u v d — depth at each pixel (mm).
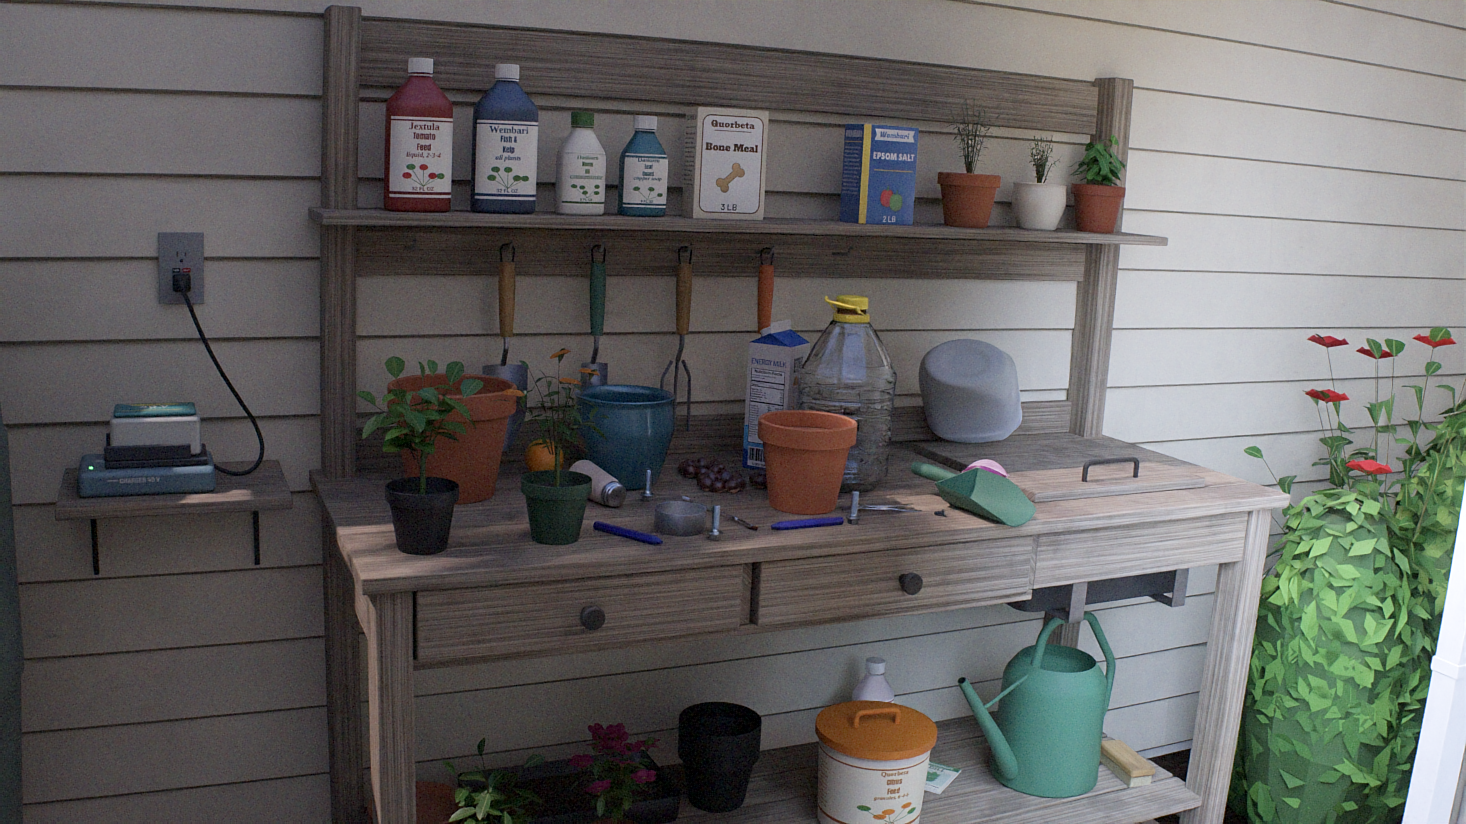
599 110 2216
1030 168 2613
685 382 2377
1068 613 2171
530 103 2033
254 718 2160
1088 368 2686
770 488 2031
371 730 1717
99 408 1963
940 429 2469
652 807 2211
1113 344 2790
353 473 2082
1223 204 2848
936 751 2570
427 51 2058
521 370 2182
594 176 2102
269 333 2053
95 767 2055
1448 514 2639
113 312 1949
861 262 2462
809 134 2397
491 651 1706
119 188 1925
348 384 2053
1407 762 2492
